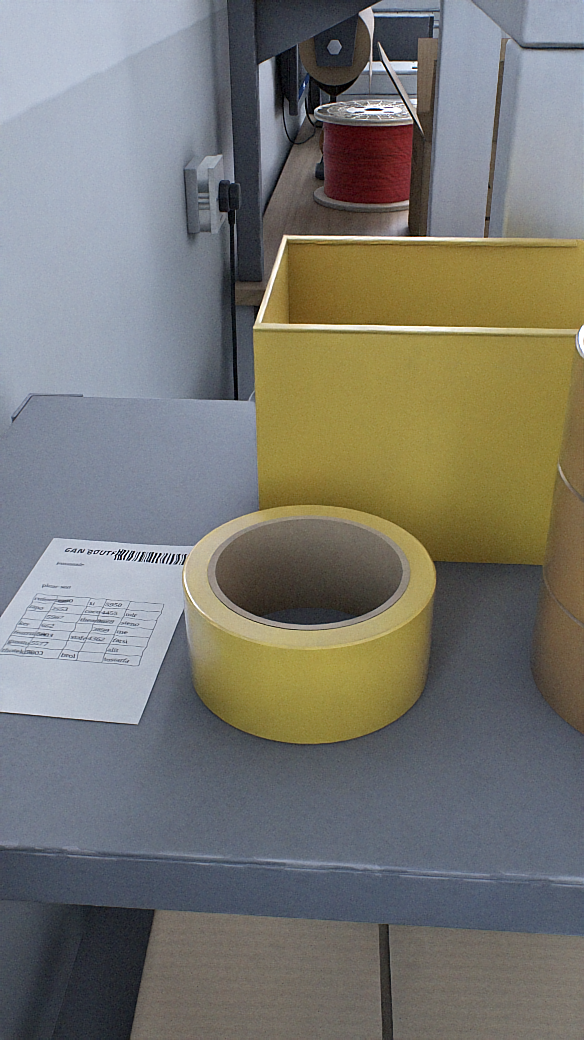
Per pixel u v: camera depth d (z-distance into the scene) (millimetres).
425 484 463
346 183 2030
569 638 370
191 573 394
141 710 394
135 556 490
